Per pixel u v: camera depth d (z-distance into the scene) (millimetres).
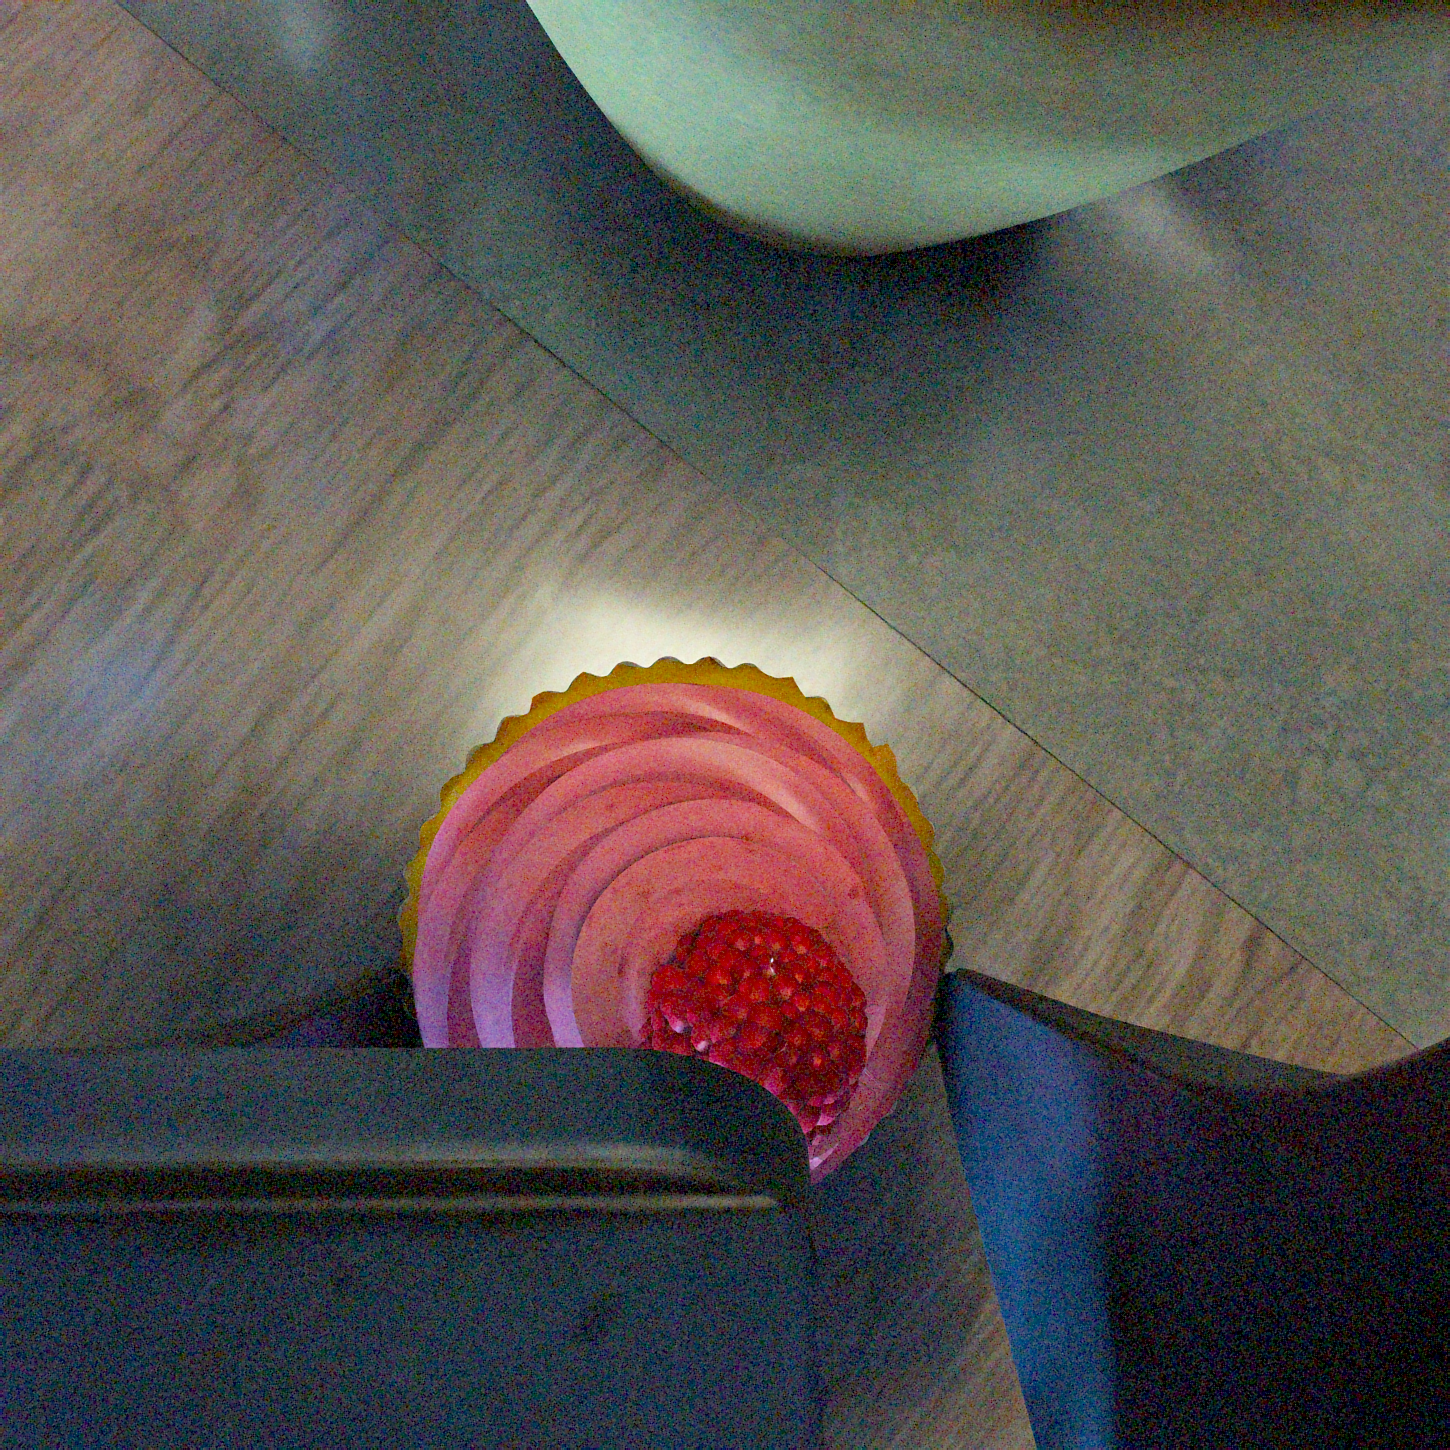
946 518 180
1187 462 185
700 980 101
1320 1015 185
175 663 166
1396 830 187
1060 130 94
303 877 167
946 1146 177
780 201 135
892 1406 174
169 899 165
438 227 172
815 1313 173
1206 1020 183
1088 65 81
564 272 174
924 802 179
